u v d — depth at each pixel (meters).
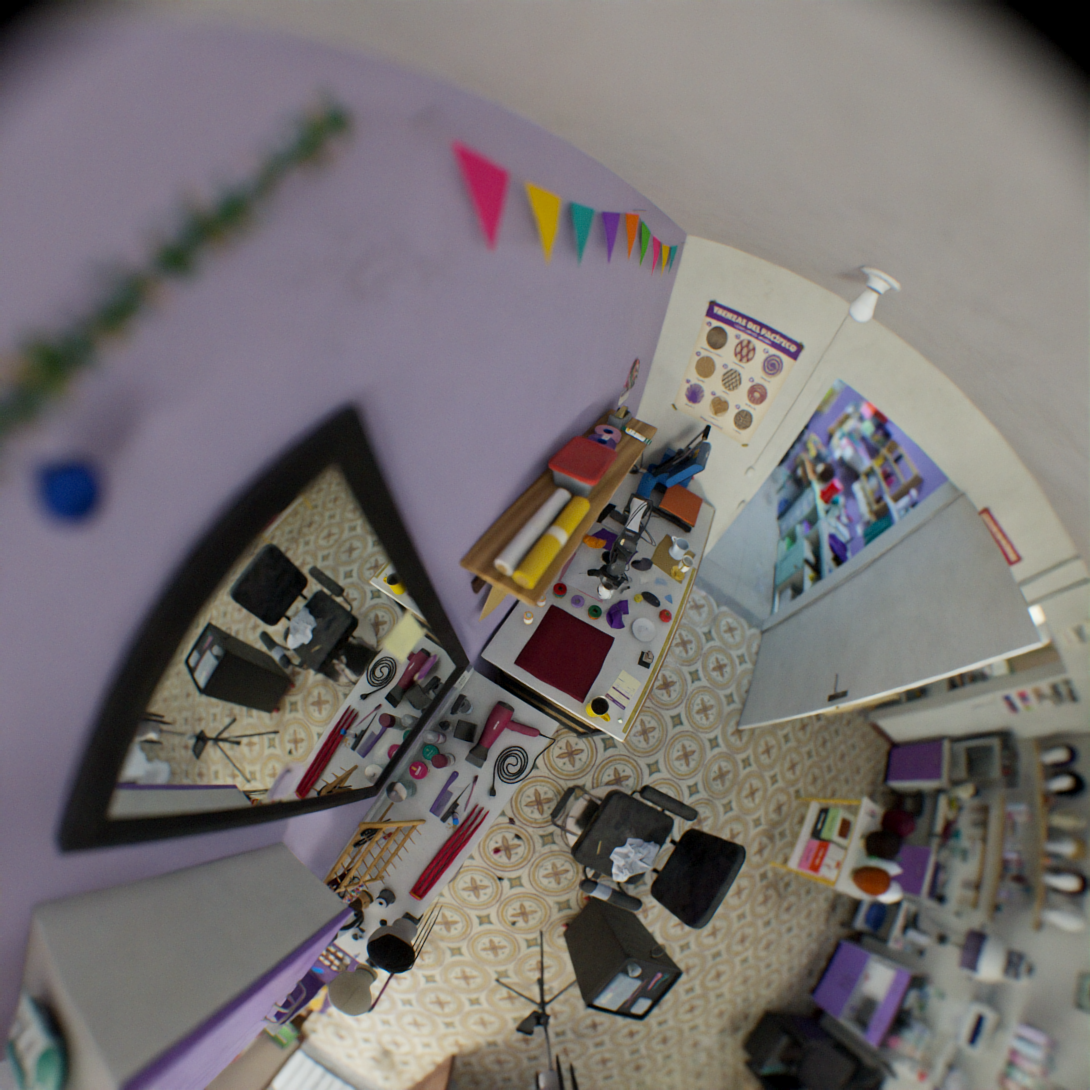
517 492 0.817
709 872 0.933
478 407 0.461
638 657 1.330
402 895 0.985
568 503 0.830
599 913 1.294
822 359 0.592
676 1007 1.066
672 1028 0.961
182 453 0.135
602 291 0.457
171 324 0.063
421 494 0.488
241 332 0.112
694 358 1.021
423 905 0.972
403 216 0.117
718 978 1.142
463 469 0.547
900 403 0.451
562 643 1.349
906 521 0.795
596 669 1.306
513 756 1.244
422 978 1.267
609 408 1.053
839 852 1.124
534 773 1.943
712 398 1.156
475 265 0.224
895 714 1.570
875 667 0.878
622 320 0.636
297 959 0.262
